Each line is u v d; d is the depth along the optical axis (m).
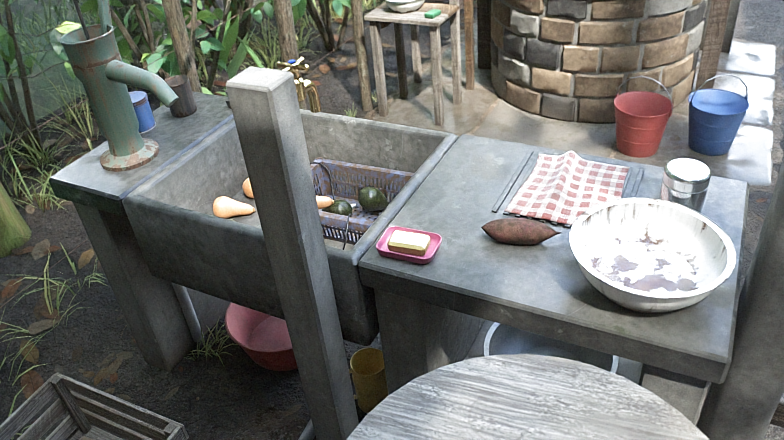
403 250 1.367
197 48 4.102
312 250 1.305
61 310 2.464
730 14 3.799
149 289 2.033
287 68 1.182
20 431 2.043
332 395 1.538
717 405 1.366
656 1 2.960
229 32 3.279
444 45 4.405
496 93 3.723
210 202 1.942
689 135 3.047
